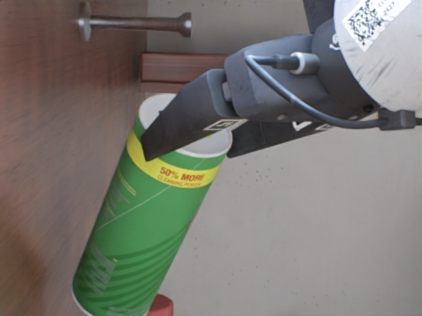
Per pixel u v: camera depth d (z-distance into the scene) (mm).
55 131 559
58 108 566
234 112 399
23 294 485
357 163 1180
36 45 494
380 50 342
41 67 510
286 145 1177
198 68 970
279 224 1193
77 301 579
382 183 1183
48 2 523
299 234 1195
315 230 1194
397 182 1182
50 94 539
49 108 537
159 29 644
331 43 375
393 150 1176
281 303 1214
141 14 1073
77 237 659
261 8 1149
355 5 351
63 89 581
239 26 1153
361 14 347
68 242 621
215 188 1186
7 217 442
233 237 1196
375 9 341
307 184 1185
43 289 539
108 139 813
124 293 555
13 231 456
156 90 977
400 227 1191
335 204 1189
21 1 455
